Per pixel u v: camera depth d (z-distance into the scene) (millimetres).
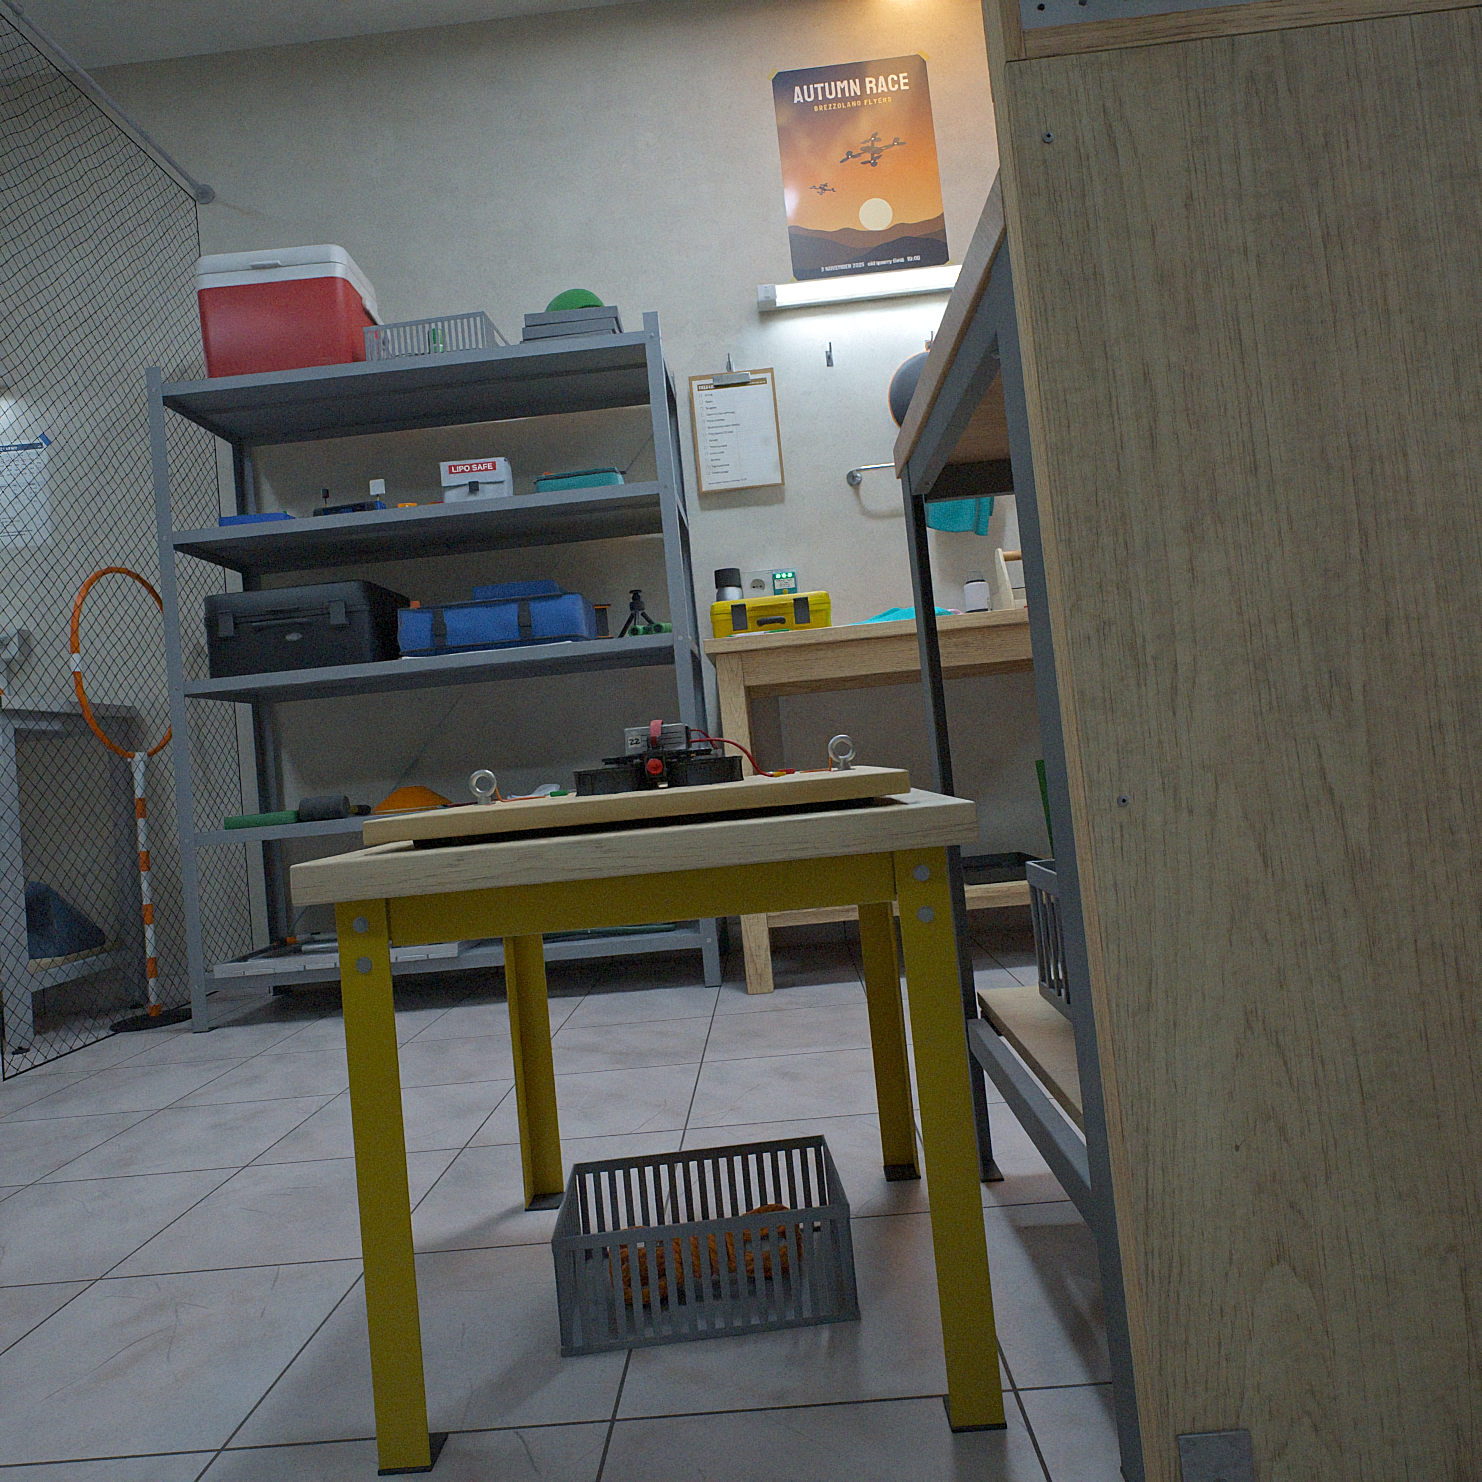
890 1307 902
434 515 2336
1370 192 604
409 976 2700
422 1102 1629
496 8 2774
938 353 908
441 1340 919
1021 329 638
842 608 2710
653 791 862
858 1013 1921
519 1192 1234
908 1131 1200
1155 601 599
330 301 2454
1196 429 602
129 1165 1465
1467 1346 575
